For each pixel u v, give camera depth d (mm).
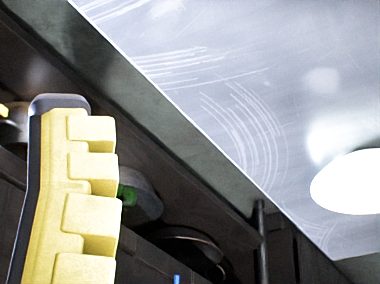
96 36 1805
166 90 470
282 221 2696
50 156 144
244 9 400
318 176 528
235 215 2344
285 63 444
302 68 448
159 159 1983
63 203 137
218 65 446
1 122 1638
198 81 461
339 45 428
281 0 394
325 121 502
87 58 1885
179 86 466
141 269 1658
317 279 2654
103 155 146
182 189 2144
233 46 429
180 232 2270
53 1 1692
